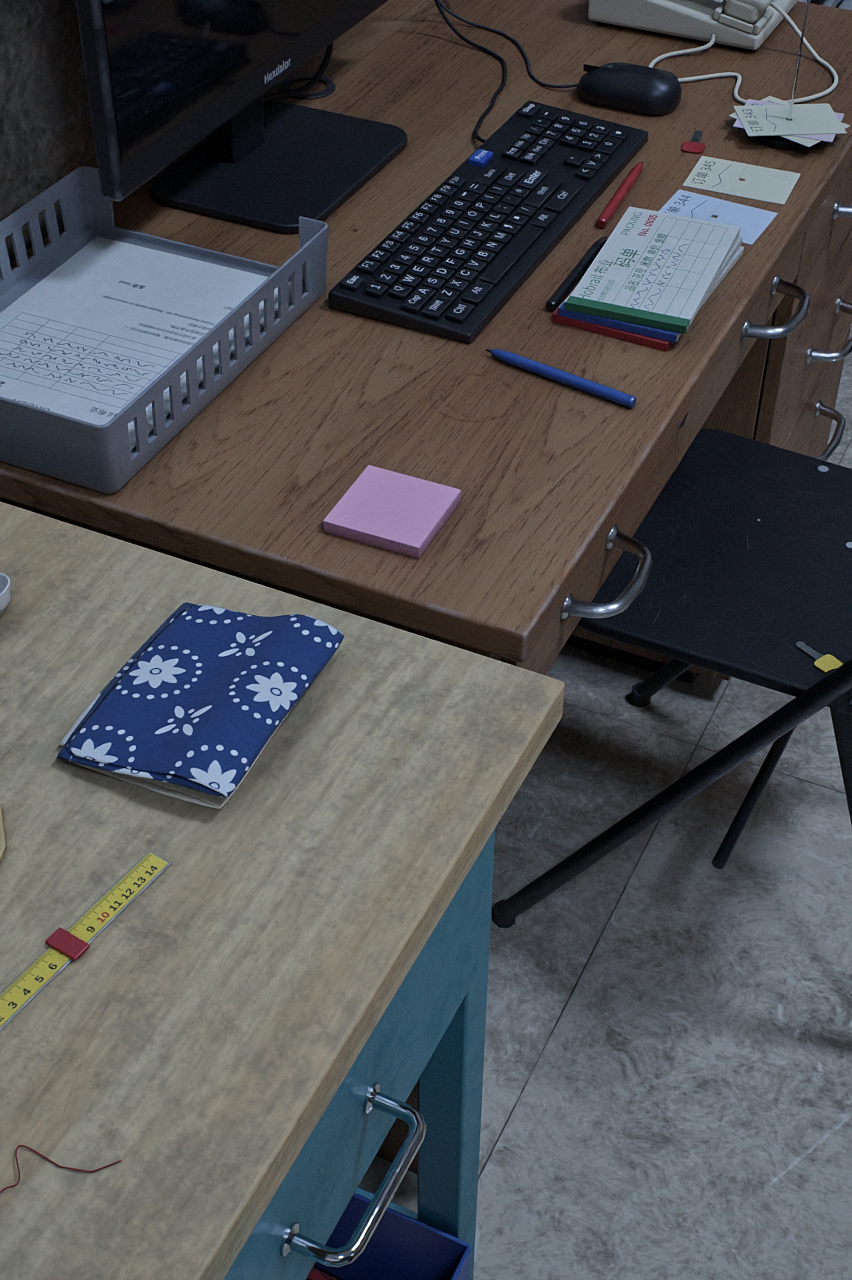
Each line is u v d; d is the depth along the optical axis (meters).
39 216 1.538
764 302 1.625
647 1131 1.690
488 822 0.972
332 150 1.651
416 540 1.181
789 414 1.953
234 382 1.353
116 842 0.941
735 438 1.814
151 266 1.482
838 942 1.871
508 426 1.307
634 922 1.891
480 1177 1.650
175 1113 0.810
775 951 1.861
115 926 0.896
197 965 0.877
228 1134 0.802
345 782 0.977
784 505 1.724
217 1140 0.799
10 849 0.937
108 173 1.390
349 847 0.939
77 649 1.063
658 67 1.831
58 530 1.156
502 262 1.470
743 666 1.538
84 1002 0.859
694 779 1.613
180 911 0.904
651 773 2.067
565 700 2.165
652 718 2.140
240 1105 0.814
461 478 1.255
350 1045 0.852
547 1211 1.623
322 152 1.647
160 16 1.376
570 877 1.783
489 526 1.211
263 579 1.202
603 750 2.097
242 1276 0.867
